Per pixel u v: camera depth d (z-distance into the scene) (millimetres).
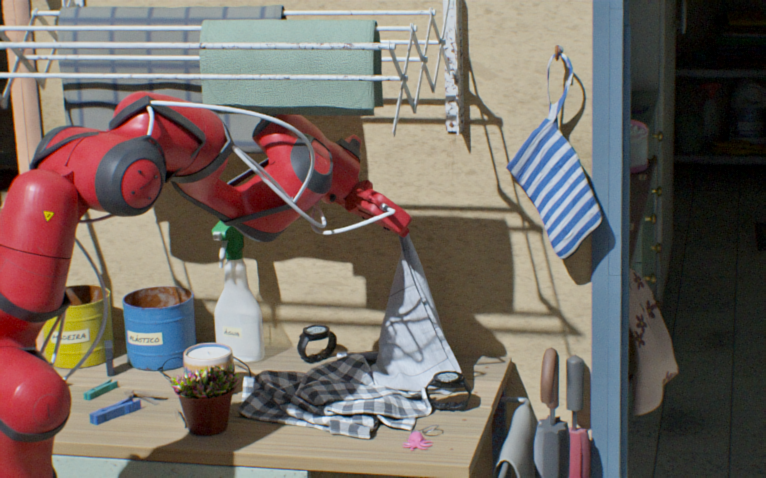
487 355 2985
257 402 2749
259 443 2628
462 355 2980
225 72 2549
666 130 5378
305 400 2748
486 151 2874
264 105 2553
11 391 2168
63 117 3040
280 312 3051
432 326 2775
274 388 2741
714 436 4567
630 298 3184
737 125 7247
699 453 4461
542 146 2815
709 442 4529
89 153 2255
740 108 7220
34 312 2223
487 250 2927
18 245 2207
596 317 2911
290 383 2805
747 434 4572
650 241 5045
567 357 2951
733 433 4582
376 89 2563
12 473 2247
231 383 2655
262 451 2597
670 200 5829
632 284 3322
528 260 2916
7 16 2999
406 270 2778
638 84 5140
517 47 2809
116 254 3094
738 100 7216
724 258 6145
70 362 2980
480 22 2811
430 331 2782
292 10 2882
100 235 3090
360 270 2992
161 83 2745
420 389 2786
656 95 5040
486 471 3051
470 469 2527
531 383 2981
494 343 2975
